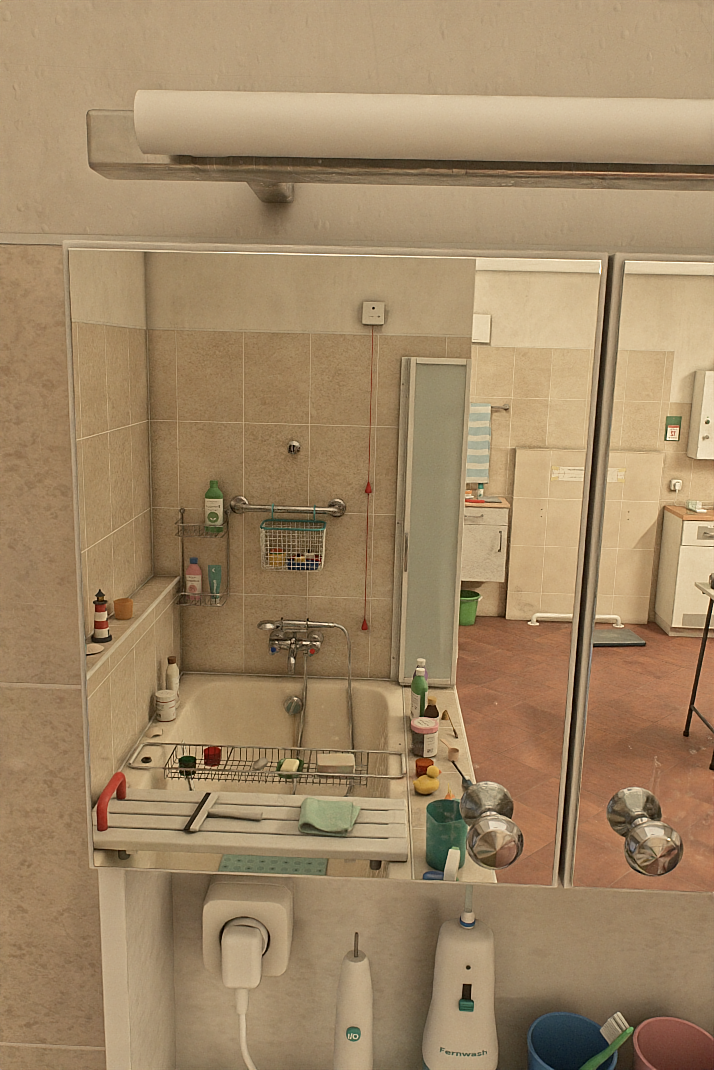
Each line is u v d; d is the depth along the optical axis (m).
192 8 0.593
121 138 0.479
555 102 0.425
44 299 0.636
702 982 0.715
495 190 0.610
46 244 0.628
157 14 0.594
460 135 0.428
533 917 0.708
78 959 0.750
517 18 0.587
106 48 0.600
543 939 0.712
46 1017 0.763
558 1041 0.701
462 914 0.650
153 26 0.596
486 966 0.642
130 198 0.619
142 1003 0.629
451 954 0.641
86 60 0.602
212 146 0.438
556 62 0.592
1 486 0.666
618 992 0.719
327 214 0.617
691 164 0.442
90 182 0.618
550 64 0.592
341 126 0.428
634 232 0.613
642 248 0.614
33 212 0.624
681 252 0.614
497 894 0.705
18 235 0.626
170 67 0.601
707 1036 0.679
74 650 0.691
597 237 0.614
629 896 0.701
